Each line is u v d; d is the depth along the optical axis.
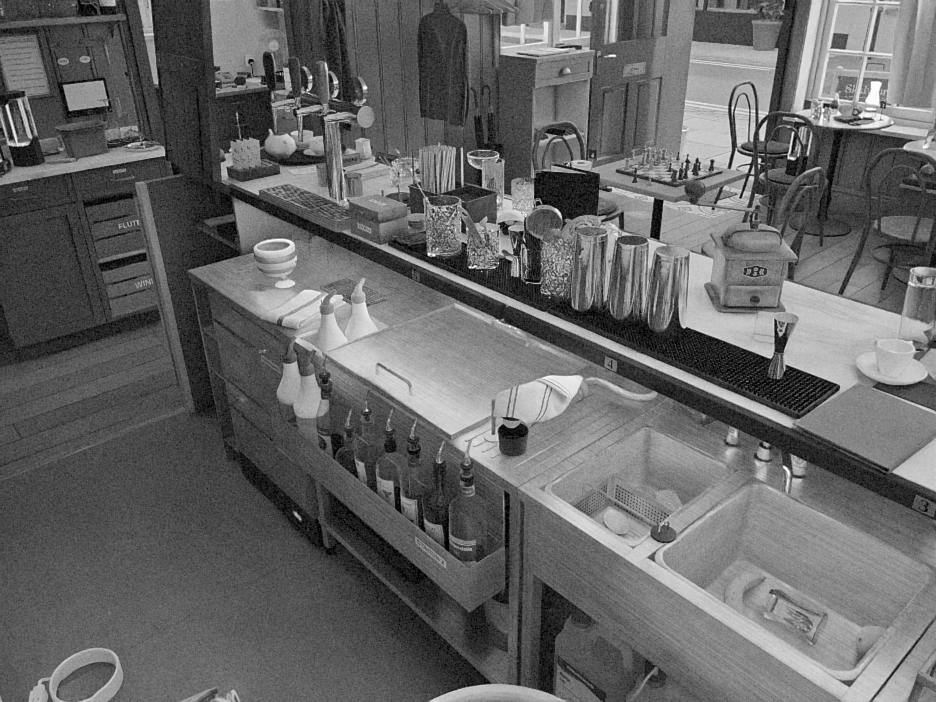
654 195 3.611
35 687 2.091
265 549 2.582
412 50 5.054
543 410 1.628
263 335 2.334
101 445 3.137
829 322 1.661
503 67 5.468
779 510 1.559
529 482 1.590
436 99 5.077
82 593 2.419
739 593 1.545
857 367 1.487
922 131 5.123
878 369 1.461
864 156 5.373
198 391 3.319
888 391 1.401
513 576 1.724
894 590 1.421
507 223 2.158
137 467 3.001
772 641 1.222
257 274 2.619
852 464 1.223
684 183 3.689
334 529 2.441
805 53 5.486
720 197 5.953
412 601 2.169
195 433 3.204
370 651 2.203
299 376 2.124
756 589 1.597
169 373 3.659
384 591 2.406
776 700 1.222
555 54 5.395
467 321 2.255
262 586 2.433
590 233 1.629
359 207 2.149
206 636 2.260
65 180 3.594
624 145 6.238
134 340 3.971
